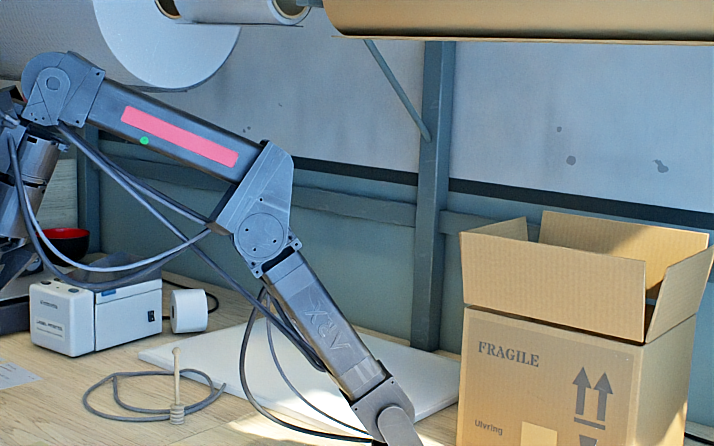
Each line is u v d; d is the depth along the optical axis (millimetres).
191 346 1563
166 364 1479
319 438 1237
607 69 1382
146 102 898
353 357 1001
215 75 1970
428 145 1557
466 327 1180
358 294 1765
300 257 967
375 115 1689
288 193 933
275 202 931
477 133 1547
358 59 1702
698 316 1330
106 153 2241
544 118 1461
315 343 987
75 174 2272
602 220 1274
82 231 2209
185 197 2082
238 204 923
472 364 1180
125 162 2164
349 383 1004
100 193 2304
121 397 1356
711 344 1322
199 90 2010
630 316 1033
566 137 1439
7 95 867
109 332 1563
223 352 1538
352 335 996
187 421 1277
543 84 1455
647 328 1231
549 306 1097
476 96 1540
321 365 1054
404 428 1015
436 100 1536
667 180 1339
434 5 1104
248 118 1916
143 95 901
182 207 996
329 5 1213
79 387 1390
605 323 1056
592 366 1077
